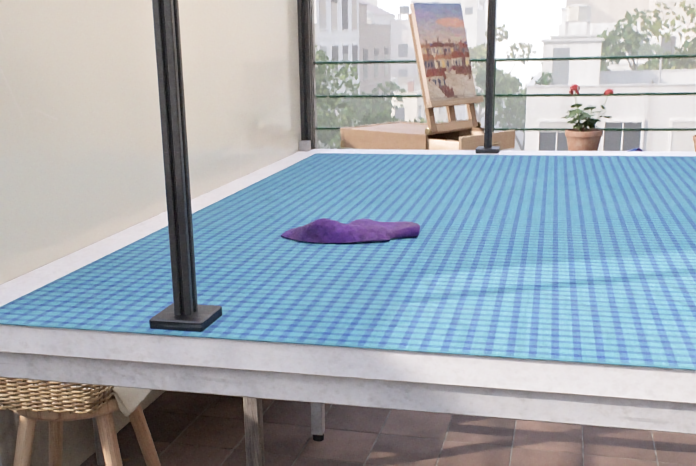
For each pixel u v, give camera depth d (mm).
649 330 881
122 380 942
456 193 1679
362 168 2032
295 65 2322
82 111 1281
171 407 2879
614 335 868
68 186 1252
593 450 2523
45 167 1193
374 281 1080
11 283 1109
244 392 910
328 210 1538
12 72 1113
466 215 1469
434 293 1024
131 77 1424
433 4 3533
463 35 3645
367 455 2519
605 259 1162
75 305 1005
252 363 887
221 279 1103
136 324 933
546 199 1597
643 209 1486
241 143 1942
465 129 3738
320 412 2587
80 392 1707
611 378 801
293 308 977
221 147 1825
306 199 1649
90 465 2494
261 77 2056
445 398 857
